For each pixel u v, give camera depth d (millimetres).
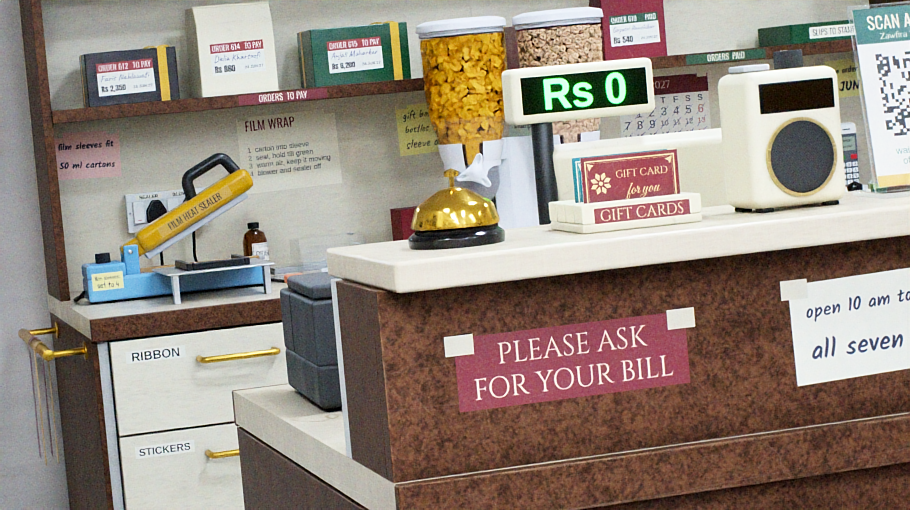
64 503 4047
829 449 1737
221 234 4081
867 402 1757
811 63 4373
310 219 4123
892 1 4305
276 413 2084
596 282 1693
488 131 3761
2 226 3996
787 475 1728
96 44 4006
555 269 1640
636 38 4120
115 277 3685
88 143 4010
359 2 4130
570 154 2010
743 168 1774
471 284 1625
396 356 1654
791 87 1762
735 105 1776
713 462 1712
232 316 3479
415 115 4167
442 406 1666
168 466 3463
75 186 4007
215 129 4070
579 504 1685
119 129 4024
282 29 4094
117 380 3437
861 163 4411
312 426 1981
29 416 4024
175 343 3458
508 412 1679
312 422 2006
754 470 1721
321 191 4126
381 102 4149
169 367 3457
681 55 4080
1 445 4013
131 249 3706
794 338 1738
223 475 3487
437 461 1666
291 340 2183
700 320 1717
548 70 2001
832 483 1763
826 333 1744
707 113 4320
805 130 1768
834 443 1738
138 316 3441
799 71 1770
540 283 1682
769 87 1756
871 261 1753
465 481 1660
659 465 1700
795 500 1755
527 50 3753
